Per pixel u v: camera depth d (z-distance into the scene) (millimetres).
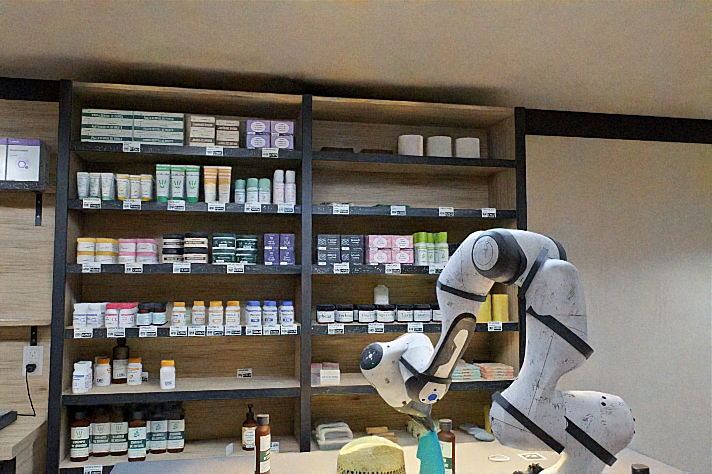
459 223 2903
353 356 2757
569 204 3046
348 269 2461
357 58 2346
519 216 2608
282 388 2378
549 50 2263
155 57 2337
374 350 1465
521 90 2740
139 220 2617
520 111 2644
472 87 2698
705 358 3135
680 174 3184
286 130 2477
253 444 2429
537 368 1119
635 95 2813
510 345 2687
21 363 2483
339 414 2726
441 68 2456
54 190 2479
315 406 2708
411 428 2668
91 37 2144
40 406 2486
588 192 3071
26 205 2530
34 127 2557
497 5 1893
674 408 3080
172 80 2605
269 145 2459
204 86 2686
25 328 2496
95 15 1966
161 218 2636
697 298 3151
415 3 1880
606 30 2082
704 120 3222
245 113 2688
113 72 2505
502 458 2090
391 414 2772
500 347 2785
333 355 2740
